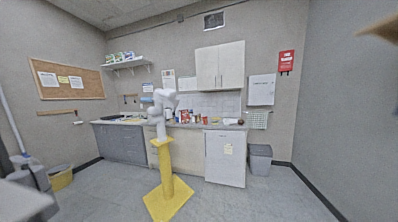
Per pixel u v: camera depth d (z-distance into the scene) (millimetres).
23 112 1283
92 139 1945
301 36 1320
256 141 1708
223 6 1475
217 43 1603
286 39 1366
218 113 1790
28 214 478
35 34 1366
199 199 1184
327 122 1029
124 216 1046
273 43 1411
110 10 1661
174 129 1426
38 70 1380
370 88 722
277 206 1073
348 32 850
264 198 1161
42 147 1415
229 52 1314
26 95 1303
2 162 1158
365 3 746
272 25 1379
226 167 1270
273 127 1600
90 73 1910
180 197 1207
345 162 875
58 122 1551
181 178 1507
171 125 1381
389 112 639
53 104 1507
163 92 925
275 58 1435
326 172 1042
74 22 1719
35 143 1363
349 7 843
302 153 1368
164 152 1090
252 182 1381
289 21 1325
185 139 1407
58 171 1402
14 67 1229
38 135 1385
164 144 1080
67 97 1632
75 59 1729
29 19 1325
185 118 1401
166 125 1403
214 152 1278
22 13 1279
